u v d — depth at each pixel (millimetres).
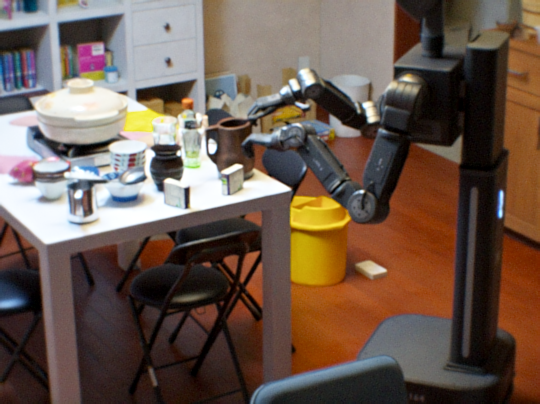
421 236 5375
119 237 3664
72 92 4113
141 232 3697
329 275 4901
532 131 5028
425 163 6237
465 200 3575
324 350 4427
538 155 5025
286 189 3925
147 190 3928
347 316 4674
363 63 6672
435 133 3535
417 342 3940
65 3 5999
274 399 3231
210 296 3835
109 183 3870
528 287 4889
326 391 3291
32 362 4126
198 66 6287
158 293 3831
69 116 4024
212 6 6578
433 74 3461
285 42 6877
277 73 6912
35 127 4266
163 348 4452
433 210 5652
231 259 5170
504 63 3535
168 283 3883
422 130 3544
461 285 3670
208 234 4245
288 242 3985
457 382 3701
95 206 3680
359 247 5272
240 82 6748
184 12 6157
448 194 5836
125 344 4482
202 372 4287
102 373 4285
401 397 3385
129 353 4418
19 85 6008
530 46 4920
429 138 3554
